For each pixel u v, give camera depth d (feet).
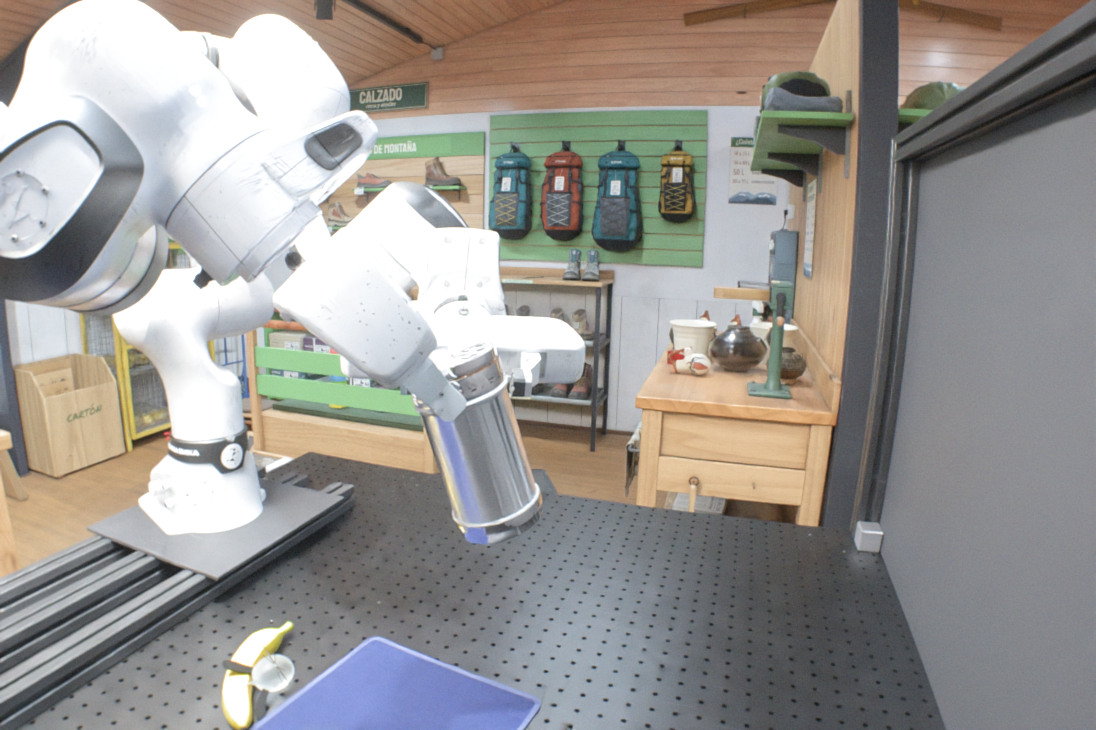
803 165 7.573
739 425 5.962
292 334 15.154
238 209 1.019
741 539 3.230
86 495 9.512
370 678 2.088
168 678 1.970
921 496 2.468
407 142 14.458
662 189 12.496
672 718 1.932
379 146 14.702
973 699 1.603
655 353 13.532
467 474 1.276
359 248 0.945
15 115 0.885
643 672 2.178
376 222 1.994
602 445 13.298
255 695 1.949
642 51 12.576
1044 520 1.385
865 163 5.088
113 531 2.715
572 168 13.049
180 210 1.010
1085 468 1.219
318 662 2.164
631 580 2.836
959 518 1.996
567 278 12.656
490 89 13.727
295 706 1.908
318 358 9.270
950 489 2.127
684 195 12.279
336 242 0.956
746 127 12.195
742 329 7.186
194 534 2.775
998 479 1.711
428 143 14.297
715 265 12.843
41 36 0.890
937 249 2.511
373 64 13.913
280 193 1.052
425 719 1.901
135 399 13.243
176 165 0.987
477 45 13.651
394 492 3.782
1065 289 1.382
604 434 14.016
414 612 2.537
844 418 5.483
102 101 0.924
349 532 3.230
